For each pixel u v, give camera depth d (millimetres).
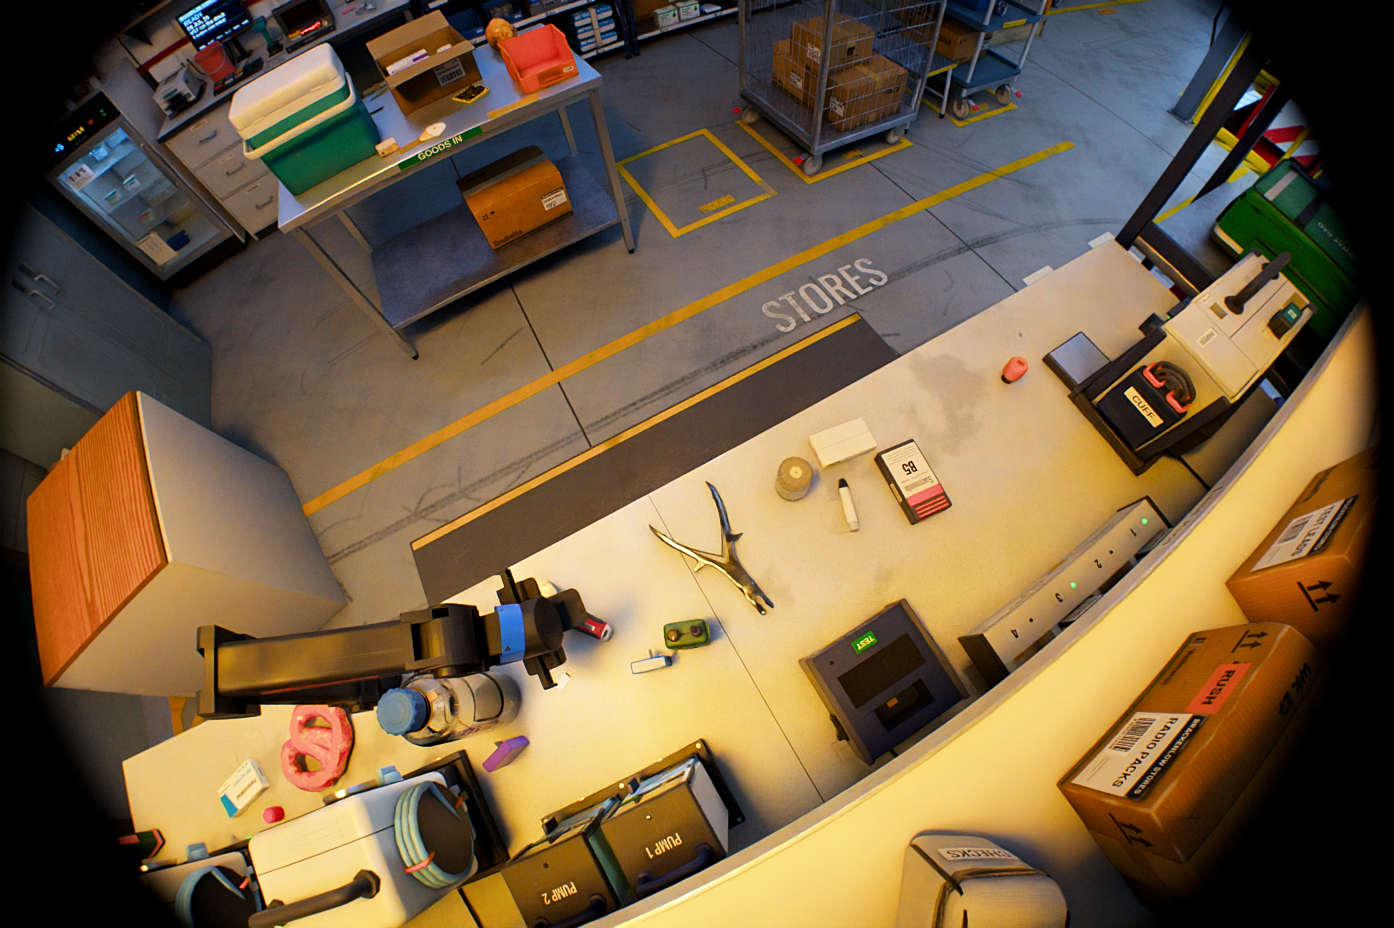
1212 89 2365
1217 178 1082
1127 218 2222
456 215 2294
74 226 2005
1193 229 1004
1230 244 930
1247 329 622
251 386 2273
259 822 673
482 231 2146
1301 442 393
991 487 823
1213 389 609
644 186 2568
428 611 475
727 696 728
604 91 3058
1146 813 219
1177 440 702
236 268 2735
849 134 2318
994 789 317
